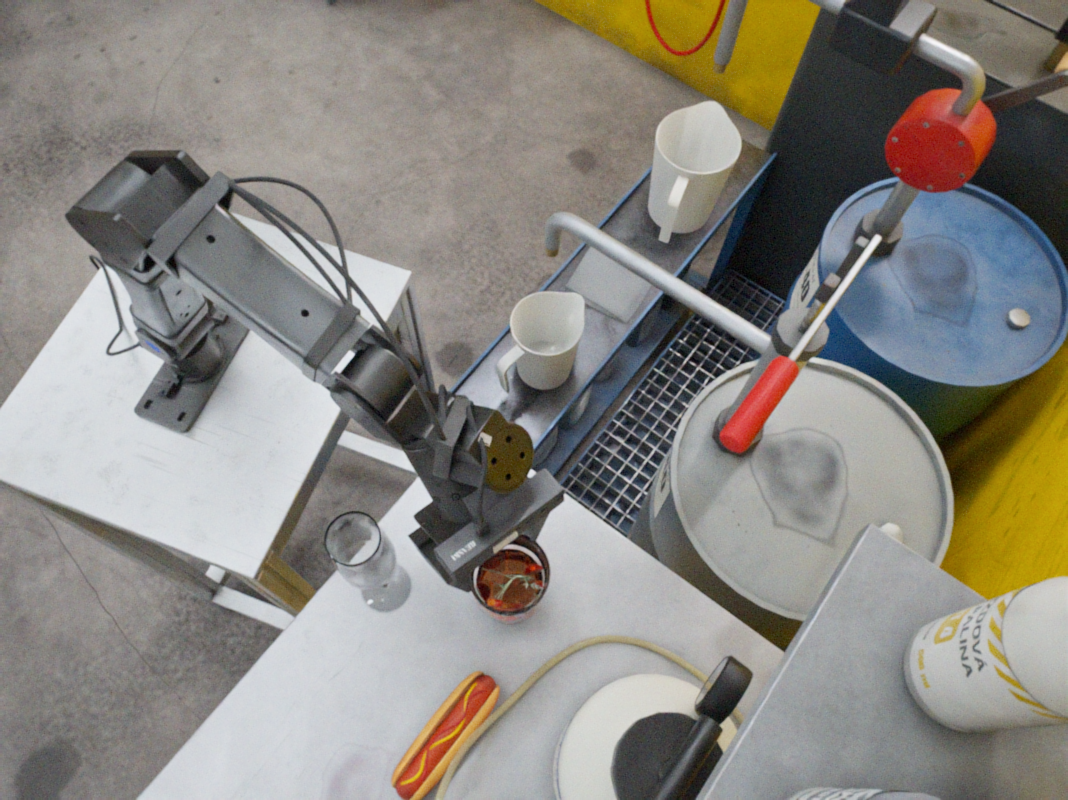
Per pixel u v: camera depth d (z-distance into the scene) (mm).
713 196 1441
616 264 1486
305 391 1028
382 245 2227
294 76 2478
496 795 857
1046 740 507
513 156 2366
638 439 1773
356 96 2449
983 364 1218
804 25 2099
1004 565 1038
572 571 958
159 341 901
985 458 1431
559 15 2610
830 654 526
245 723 881
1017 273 1288
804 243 1778
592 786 686
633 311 1449
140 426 1003
